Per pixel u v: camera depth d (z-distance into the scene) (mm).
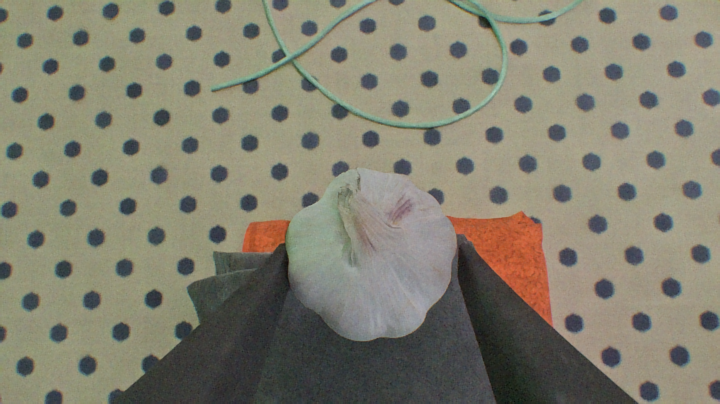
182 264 319
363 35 339
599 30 332
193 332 106
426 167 322
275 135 330
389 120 325
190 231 322
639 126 320
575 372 91
